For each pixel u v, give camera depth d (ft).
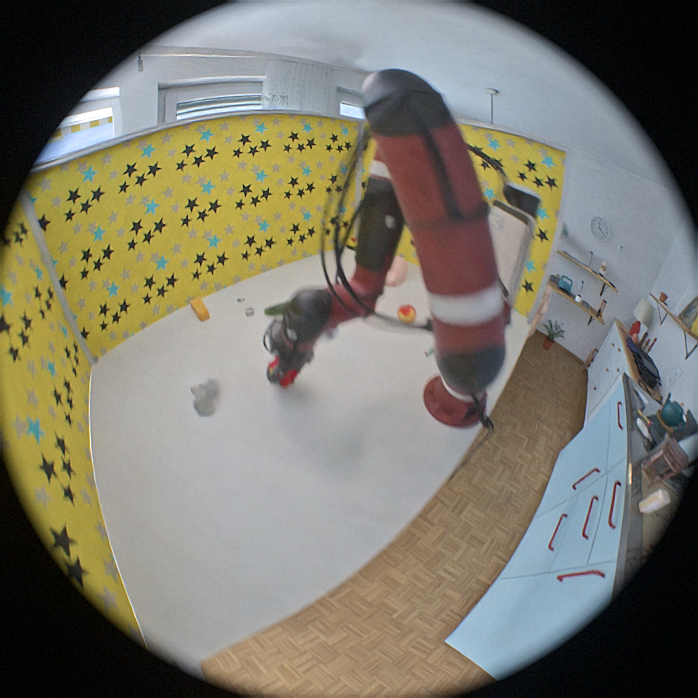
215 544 1.188
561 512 2.220
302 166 3.738
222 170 2.804
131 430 1.777
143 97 1.190
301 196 4.125
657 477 0.857
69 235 1.338
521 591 1.406
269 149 3.104
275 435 2.013
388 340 3.023
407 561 3.075
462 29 0.962
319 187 4.268
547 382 6.295
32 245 0.833
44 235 0.989
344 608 2.323
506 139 2.254
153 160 1.845
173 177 2.282
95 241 1.774
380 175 1.153
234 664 1.026
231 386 2.391
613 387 3.424
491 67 1.665
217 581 0.936
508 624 0.993
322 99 3.141
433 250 0.836
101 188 1.429
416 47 1.703
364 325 3.237
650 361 2.465
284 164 3.481
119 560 0.709
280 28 1.174
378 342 2.989
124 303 2.642
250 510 1.475
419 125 0.534
